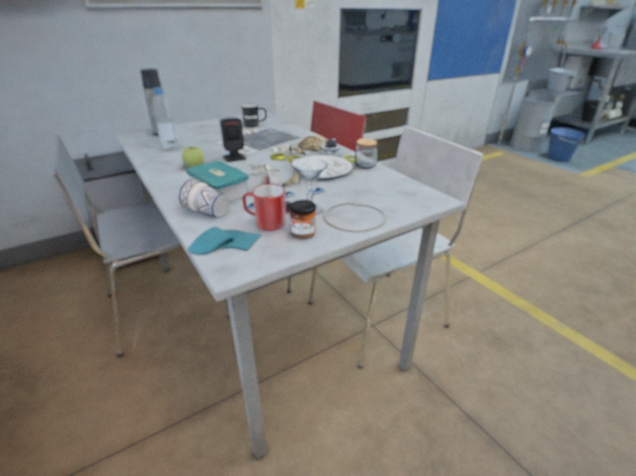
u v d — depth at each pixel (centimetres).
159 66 200.3
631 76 381.9
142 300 183.0
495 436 126.3
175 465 117.3
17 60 167.8
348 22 315.1
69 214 208.6
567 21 365.5
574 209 270.7
